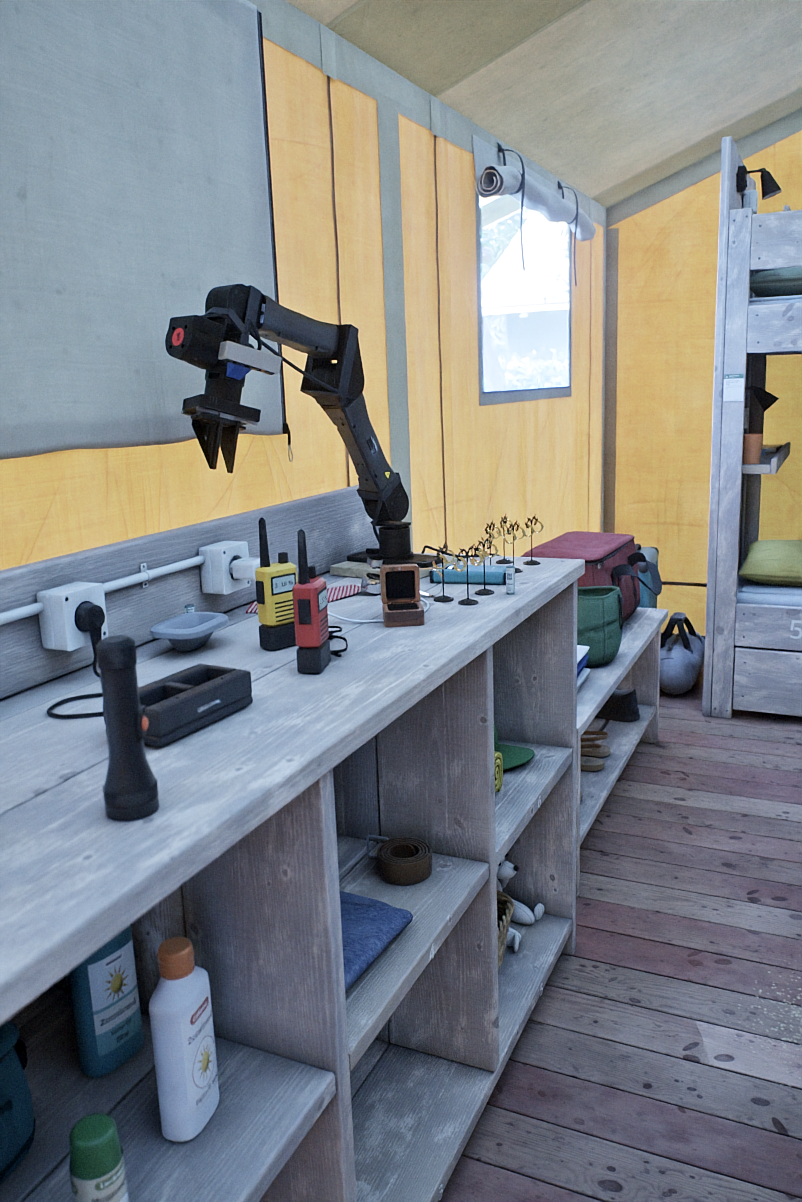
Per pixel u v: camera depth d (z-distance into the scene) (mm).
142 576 1331
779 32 2827
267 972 1061
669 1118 1585
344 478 2099
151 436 1495
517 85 2522
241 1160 932
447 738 1479
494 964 1542
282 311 1508
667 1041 1768
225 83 1616
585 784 2575
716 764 3009
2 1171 903
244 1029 1094
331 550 1851
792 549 3505
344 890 1426
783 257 3018
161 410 1514
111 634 1301
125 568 1319
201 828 786
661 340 4125
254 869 1036
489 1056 1574
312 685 1152
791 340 3059
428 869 1447
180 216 1529
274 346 1800
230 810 818
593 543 2995
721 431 3209
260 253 1740
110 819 809
